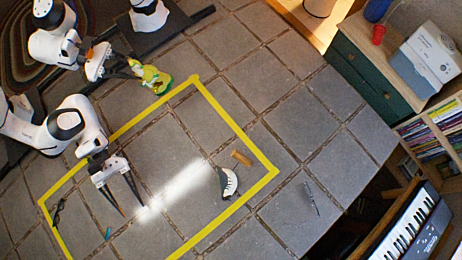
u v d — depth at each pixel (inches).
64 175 27.27
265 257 28.34
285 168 32.82
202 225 28.66
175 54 36.51
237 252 28.10
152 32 35.79
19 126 15.80
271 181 31.94
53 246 23.29
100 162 20.03
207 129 33.12
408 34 47.41
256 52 38.67
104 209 27.01
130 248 25.94
